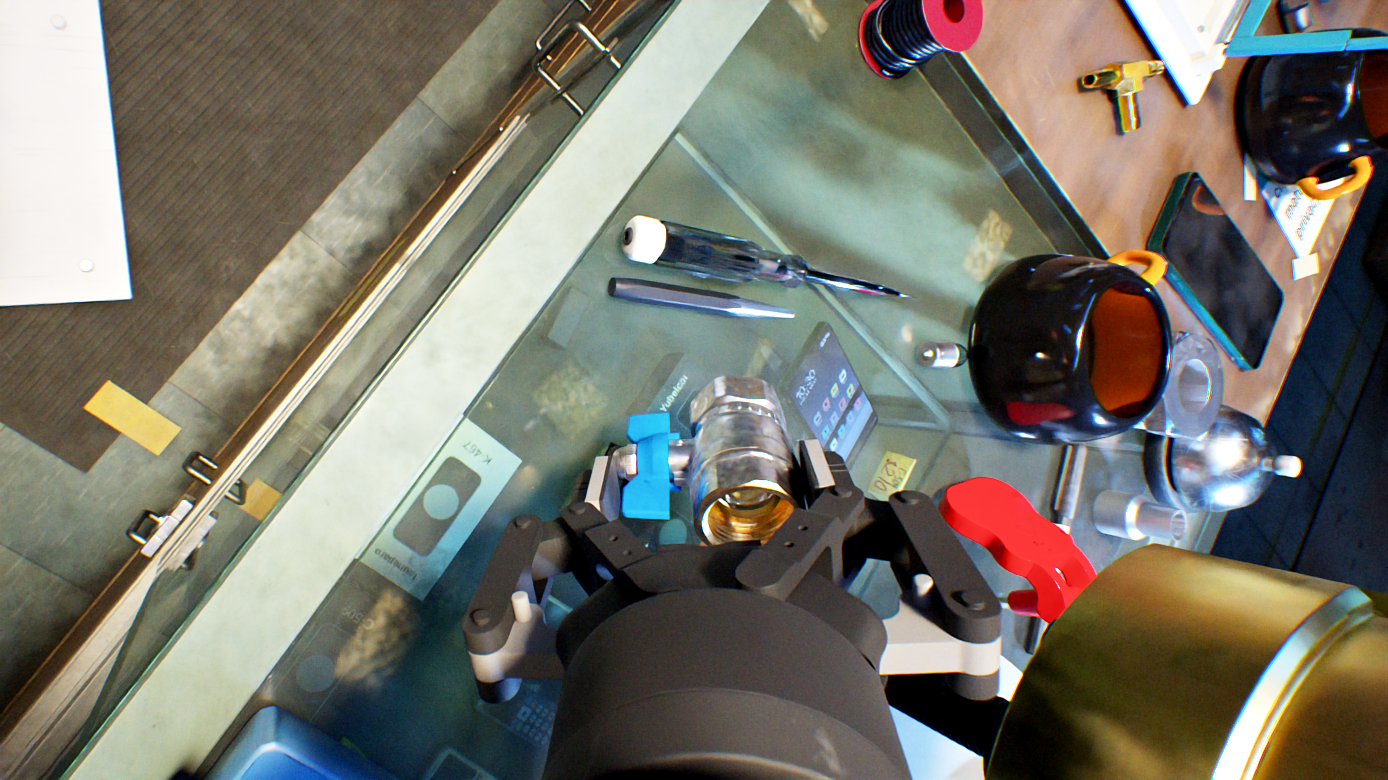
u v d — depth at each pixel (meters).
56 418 1.024
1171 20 0.500
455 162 1.251
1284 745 0.156
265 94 1.128
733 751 0.116
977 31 0.380
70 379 1.032
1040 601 0.384
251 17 1.118
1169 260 0.506
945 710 0.283
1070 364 0.387
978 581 0.179
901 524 0.207
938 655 0.174
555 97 0.641
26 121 0.996
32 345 1.013
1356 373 2.522
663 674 0.135
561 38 0.571
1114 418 0.397
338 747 0.290
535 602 0.227
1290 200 0.586
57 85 1.010
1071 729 0.181
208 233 1.099
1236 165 0.556
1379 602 0.209
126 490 1.063
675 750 0.118
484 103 1.270
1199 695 0.168
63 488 1.032
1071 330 0.387
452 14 1.243
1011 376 0.408
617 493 0.284
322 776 0.292
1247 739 0.158
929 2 0.366
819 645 0.144
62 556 1.033
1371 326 2.561
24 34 0.994
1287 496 2.350
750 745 0.117
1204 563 0.202
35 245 1.002
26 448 1.014
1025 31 0.459
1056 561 0.393
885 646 0.174
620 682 0.139
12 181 0.991
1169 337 0.417
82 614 1.043
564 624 0.194
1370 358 2.561
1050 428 0.412
